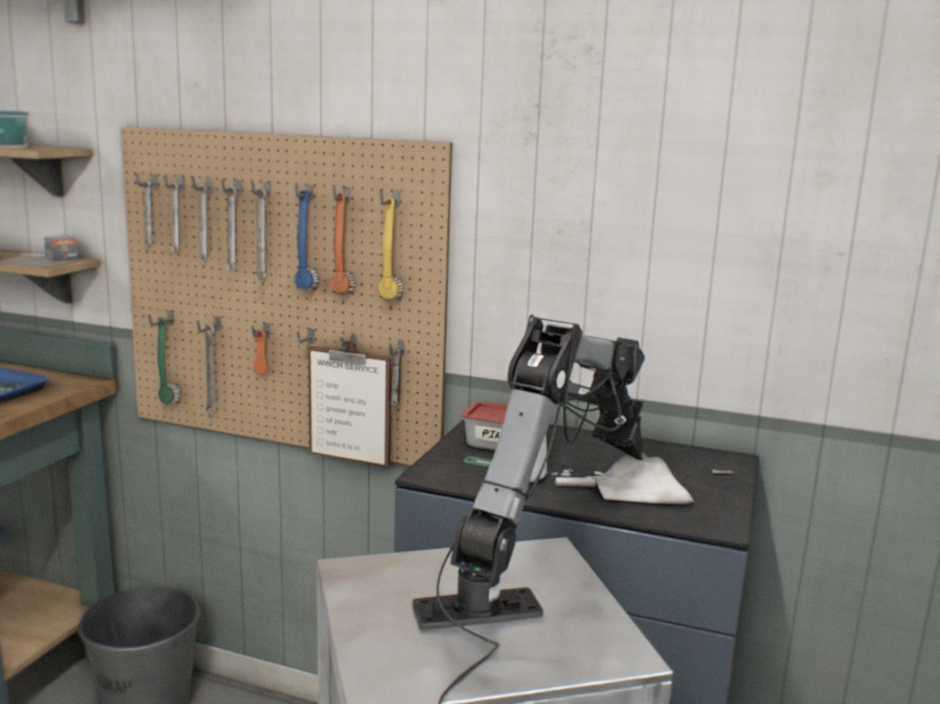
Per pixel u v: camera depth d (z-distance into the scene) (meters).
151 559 2.660
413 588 1.400
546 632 1.294
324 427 2.271
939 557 1.887
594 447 1.970
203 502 2.537
